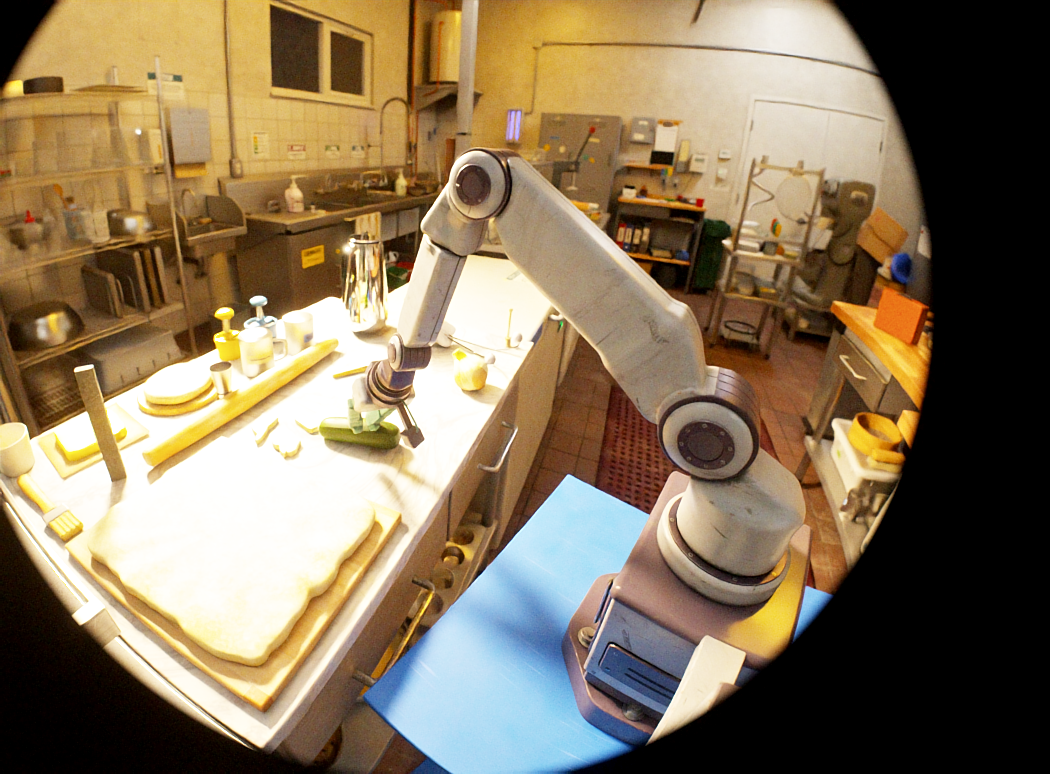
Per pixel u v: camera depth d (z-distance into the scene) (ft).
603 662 1.207
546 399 6.433
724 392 1.059
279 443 2.334
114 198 7.267
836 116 12.281
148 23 7.029
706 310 13.395
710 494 1.091
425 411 2.753
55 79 4.853
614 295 1.159
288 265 9.182
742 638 0.939
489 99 17.151
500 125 17.285
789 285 9.464
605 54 14.882
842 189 9.739
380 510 1.918
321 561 1.570
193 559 1.510
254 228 9.205
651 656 1.093
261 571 1.498
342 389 2.951
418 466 2.277
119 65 6.771
